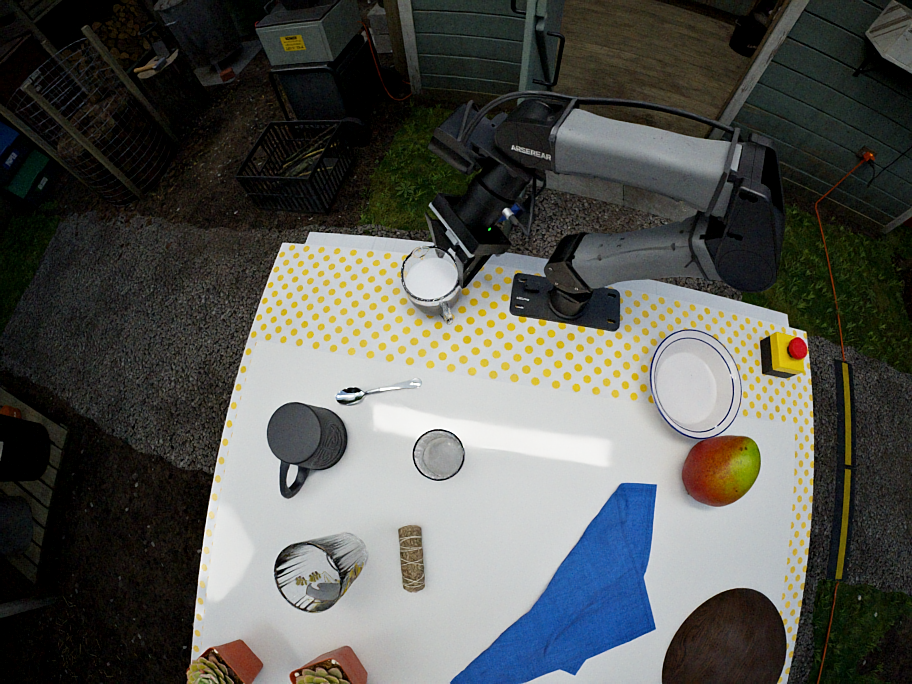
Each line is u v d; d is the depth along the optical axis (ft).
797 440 1.811
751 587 1.579
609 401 1.923
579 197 5.234
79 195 5.927
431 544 1.739
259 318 2.106
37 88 4.713
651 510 1.747
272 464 1.858
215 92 6.562
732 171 0.783
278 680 1.497
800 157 4.671
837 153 4.241
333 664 1.359
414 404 1.942
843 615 3.319
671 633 1.542
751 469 1.380
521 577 1.680
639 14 7.213
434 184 5.352
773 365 1.833
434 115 5.838
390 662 1.550
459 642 1.584
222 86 6.615
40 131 5.284
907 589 3.286
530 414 1.916
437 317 2.078
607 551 1.680
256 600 1.636
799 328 4.606
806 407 1.867
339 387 1.974
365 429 1.909
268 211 5.325
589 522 1.749
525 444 1.873
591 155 1.023
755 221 0.795
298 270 2.190
